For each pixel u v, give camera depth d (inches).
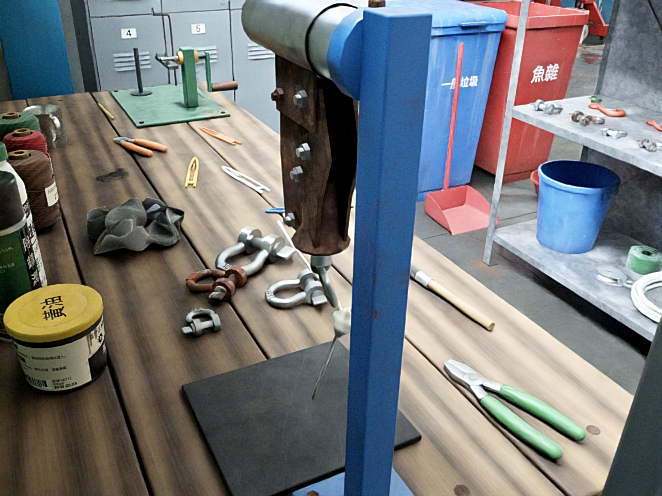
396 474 23.41
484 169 136.74
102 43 93.30
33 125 46.48
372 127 14.83
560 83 127.27
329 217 19.38
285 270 37.13
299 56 16.71
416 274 35.91
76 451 24.48
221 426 25.40
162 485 23.12
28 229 32.02
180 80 101.17
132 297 34.21
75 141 56.56
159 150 54.22
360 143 15.51
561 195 90.42
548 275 91.36
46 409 26.49
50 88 86.66
